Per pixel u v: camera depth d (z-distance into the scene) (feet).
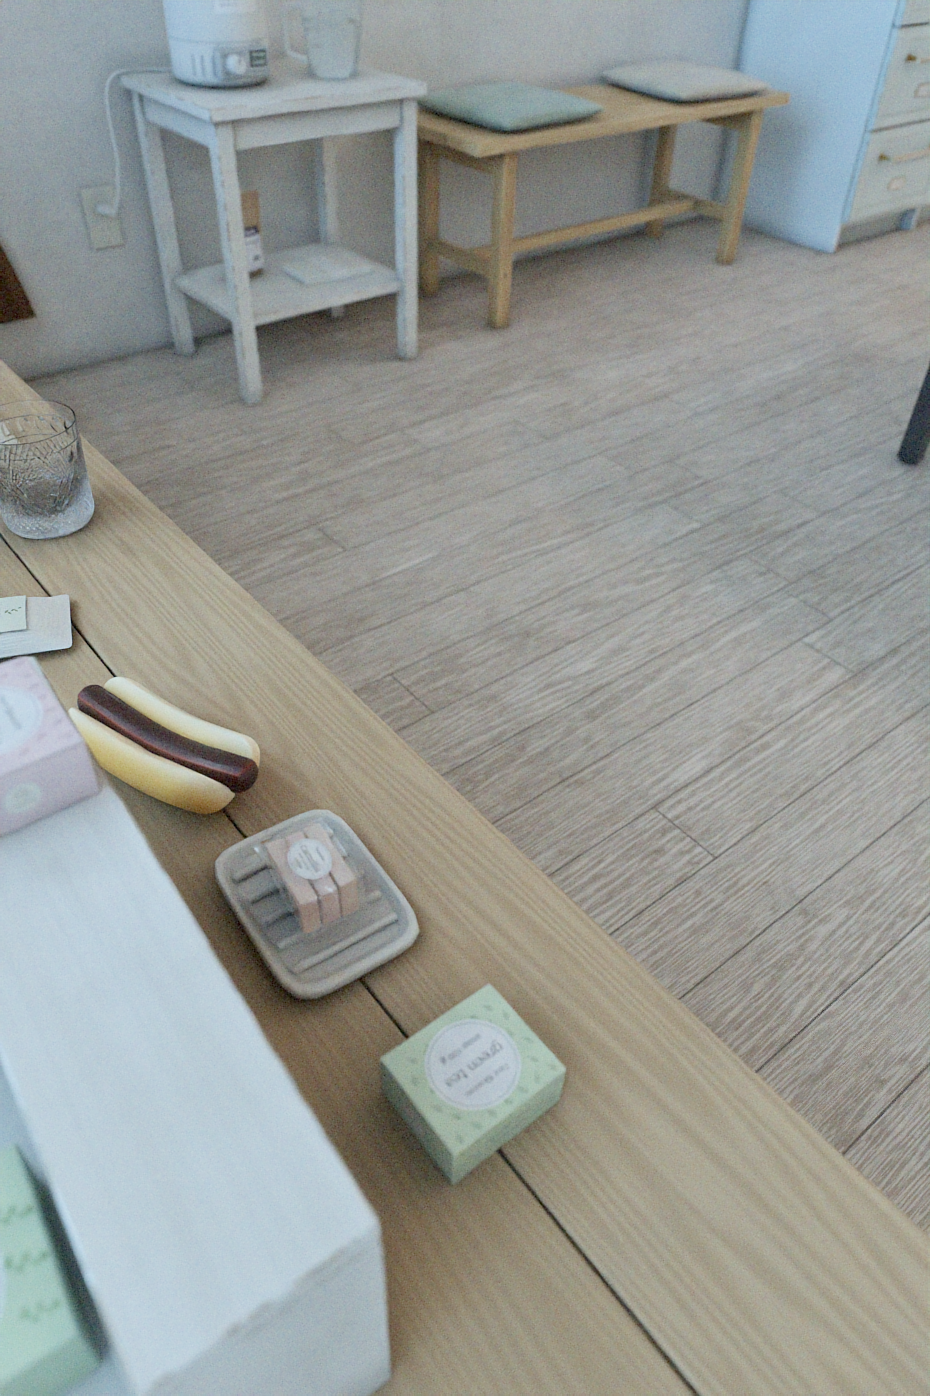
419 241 8.433
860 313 8.630
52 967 1.221
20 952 1.236
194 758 2.068
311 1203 1.021
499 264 7.767
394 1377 1.366
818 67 9.220
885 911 3.802
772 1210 1.548
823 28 9.045
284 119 6.033
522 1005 1.806
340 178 7.818
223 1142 1.066
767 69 9.610
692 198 9.517
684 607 5.263
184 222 7.233
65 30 6.140
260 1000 1.797
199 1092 1.107
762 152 9.994
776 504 6.107
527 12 8.070
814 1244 1.513
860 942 3.692
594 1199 1.553
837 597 5.374
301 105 5.980
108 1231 0.995
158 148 6.618
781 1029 3.412
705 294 8.876
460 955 1.882
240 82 6.065
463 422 6.826
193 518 5.790
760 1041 3.376
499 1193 1.555
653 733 4.518
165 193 6.802
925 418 6.318
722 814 4.155
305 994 1.765
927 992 3.539
